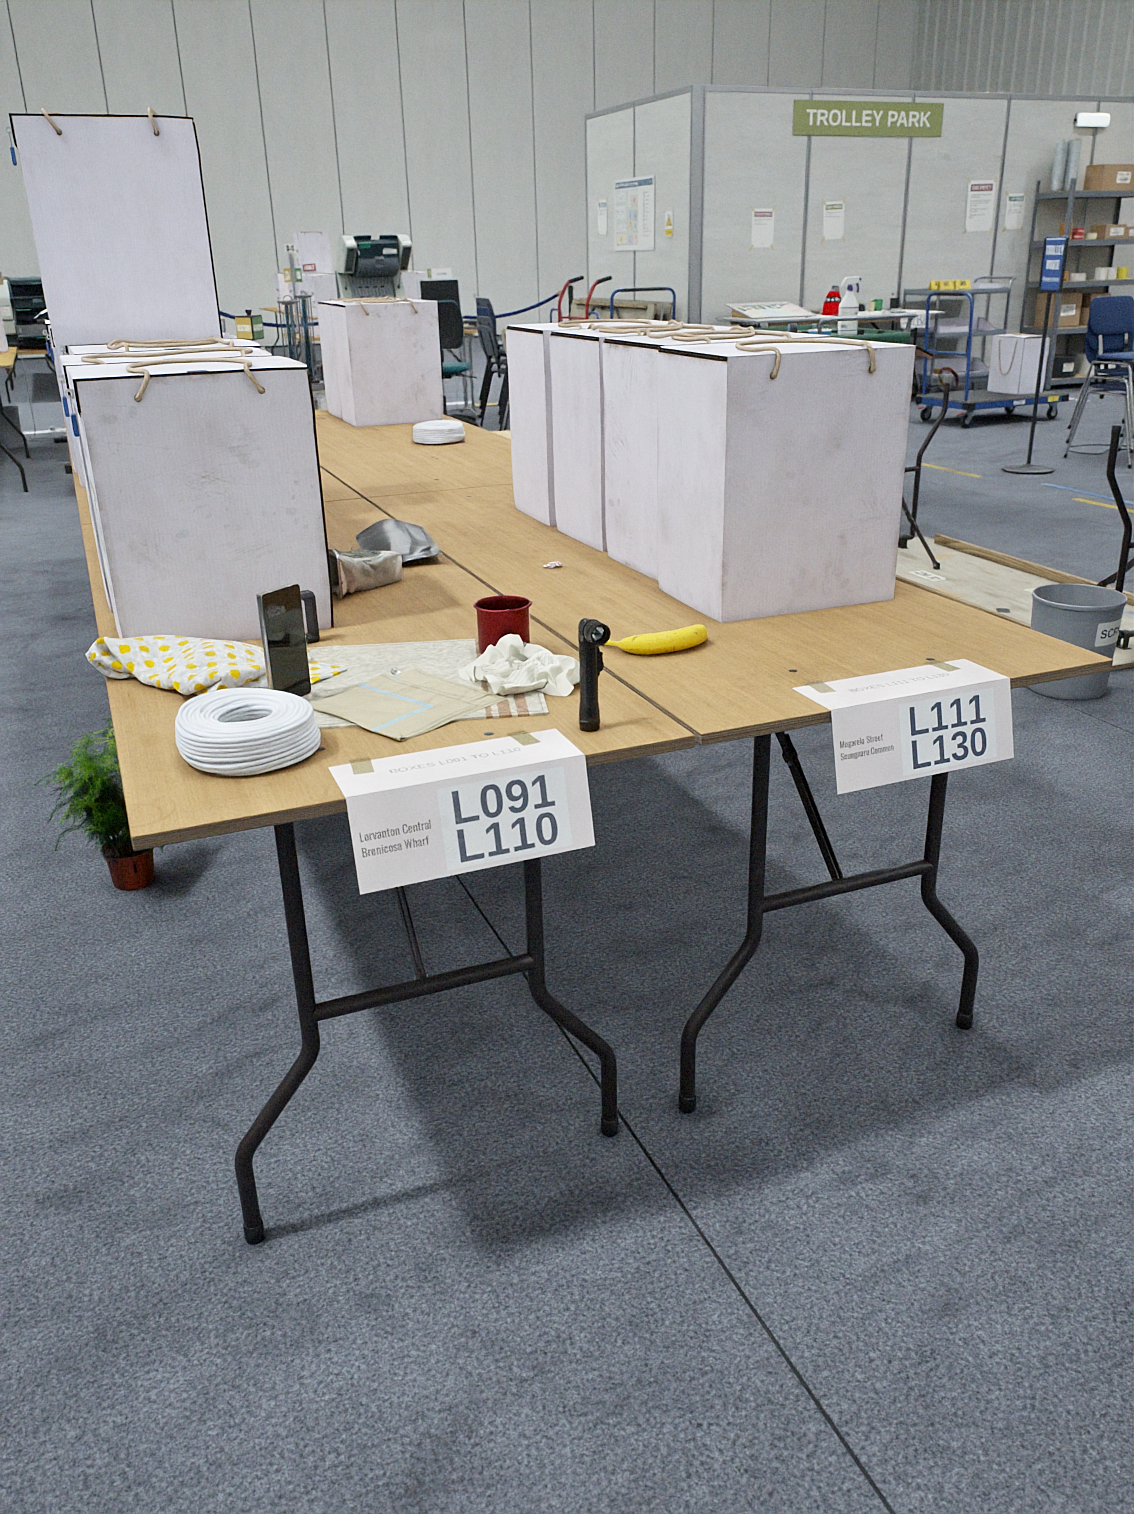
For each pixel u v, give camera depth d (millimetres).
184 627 1902
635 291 9928
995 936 2411
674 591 2123
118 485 1791
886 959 2342
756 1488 1349
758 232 10071
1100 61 18038
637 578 2261
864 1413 1432
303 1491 1358
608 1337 1541
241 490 1863
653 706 1623
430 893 2627
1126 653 3983
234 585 1910
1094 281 10980
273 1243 1702
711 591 1989
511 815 1444
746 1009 2199
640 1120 1925
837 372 1887
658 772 3208
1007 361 9301
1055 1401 1441
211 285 2500
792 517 1952
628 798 3060
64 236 2375
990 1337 1528
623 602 2108
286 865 1513
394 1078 2038
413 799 1397
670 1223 1719
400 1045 2123
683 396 1968
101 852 2642
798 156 9976
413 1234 1711
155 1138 1912
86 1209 1772
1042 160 10865
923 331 10655
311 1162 1853
